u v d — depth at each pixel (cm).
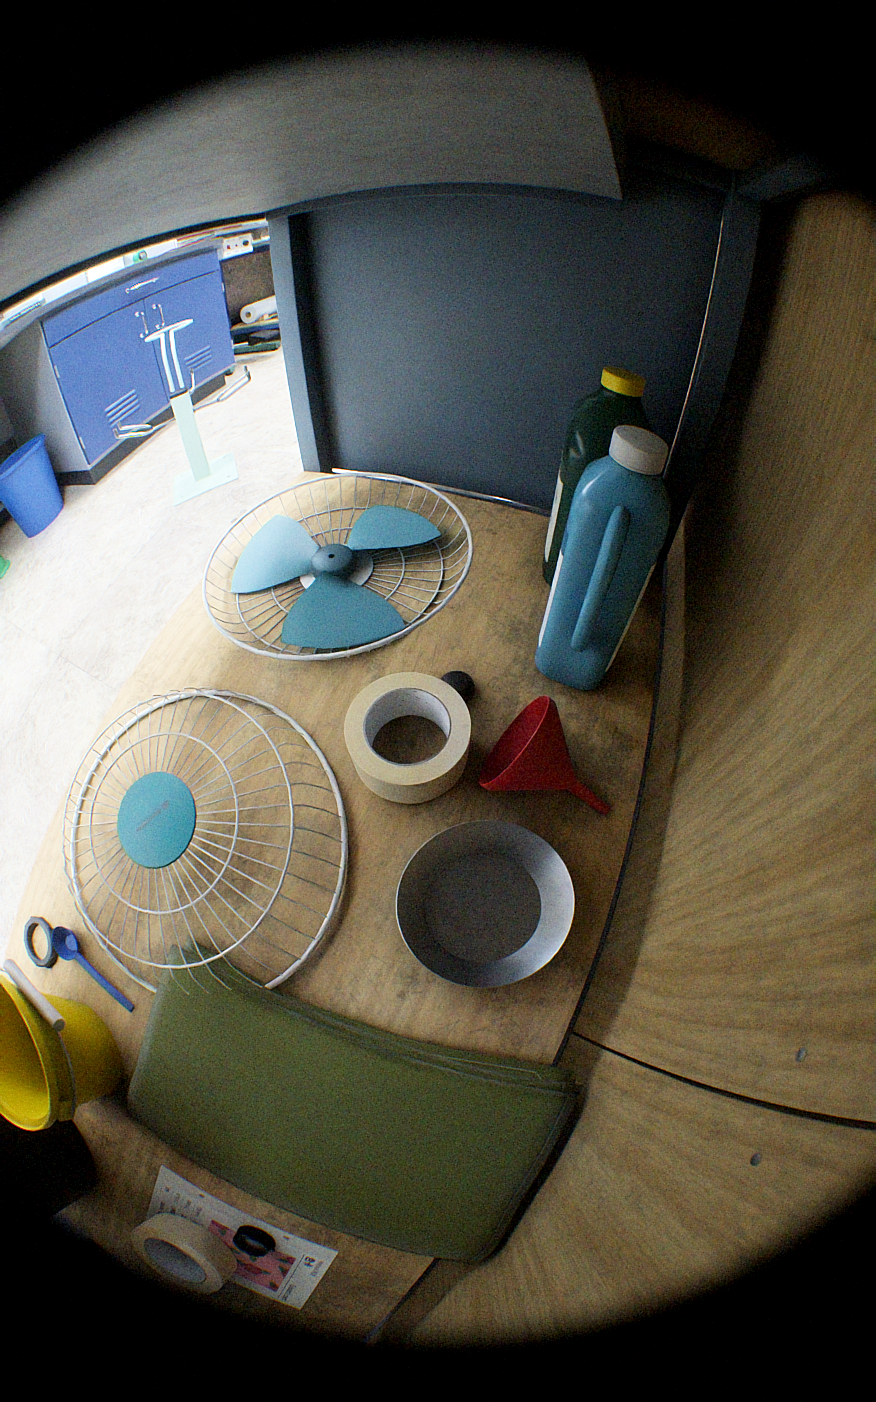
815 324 19.2
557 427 57.8
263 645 54.5
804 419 25.7
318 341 55.3
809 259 15.3
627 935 42.8
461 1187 21.7
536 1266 10.7
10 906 48.4
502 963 35.6
